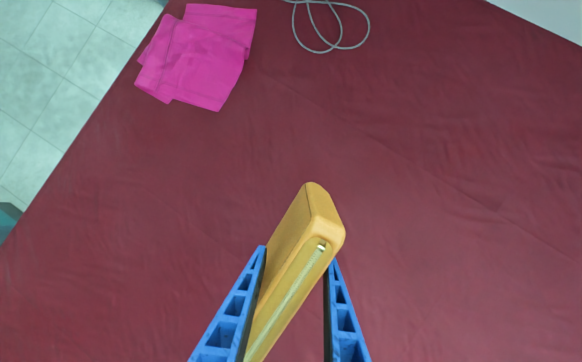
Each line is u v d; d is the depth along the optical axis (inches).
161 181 21.93
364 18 21.15
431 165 19.47
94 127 23.17
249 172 21.09
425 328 18.49
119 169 22.50
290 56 21.60
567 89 18.84
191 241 21.13
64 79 58.78
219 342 5.16
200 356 4.40
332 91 20.90
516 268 18.15
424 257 18.93
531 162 18.67
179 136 22.12
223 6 22.54
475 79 19.67
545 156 18.60
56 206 22.89
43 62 59.88
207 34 21.60
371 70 20.68
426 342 18.39
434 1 20.60
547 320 17.64
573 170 18.30
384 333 18.77
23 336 22.11
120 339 21.07
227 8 22.51
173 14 23.29
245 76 21.91
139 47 23.39
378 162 19.95
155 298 21.04
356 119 20.46
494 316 18.04
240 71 21.91
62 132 57.55
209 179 21.44
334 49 21.21
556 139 18.62
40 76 59.62
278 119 21.22
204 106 22.00
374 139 20.15
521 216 18.42
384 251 19.30
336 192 20.11
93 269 21.92
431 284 18.71
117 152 22.67
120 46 57.84
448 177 19.25
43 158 57.51
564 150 18.49
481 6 20.12
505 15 19.84
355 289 19.29
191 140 21.95
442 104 19.79
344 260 19.57
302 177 20.54
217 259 20.74
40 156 57.65
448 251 18.78
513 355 17.69
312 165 20.53
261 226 20.56
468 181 19.06
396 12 20.88
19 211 56.35
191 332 20.44
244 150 21.32
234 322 4.91
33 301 22.30
